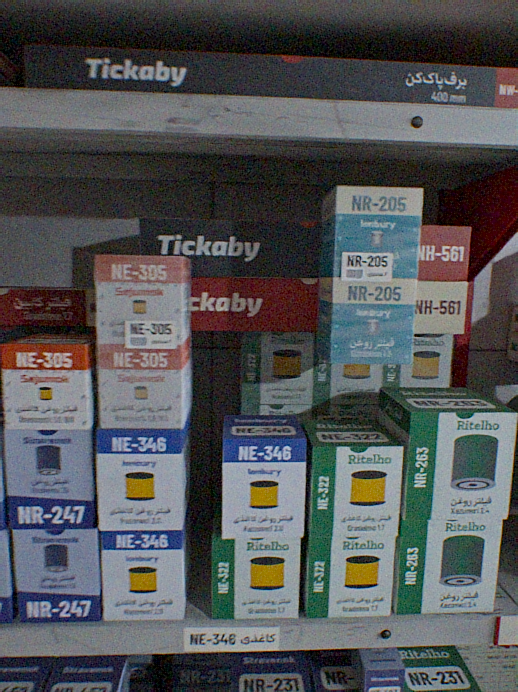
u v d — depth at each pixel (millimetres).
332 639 462
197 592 498
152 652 453
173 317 415
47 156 574
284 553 452
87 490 432
